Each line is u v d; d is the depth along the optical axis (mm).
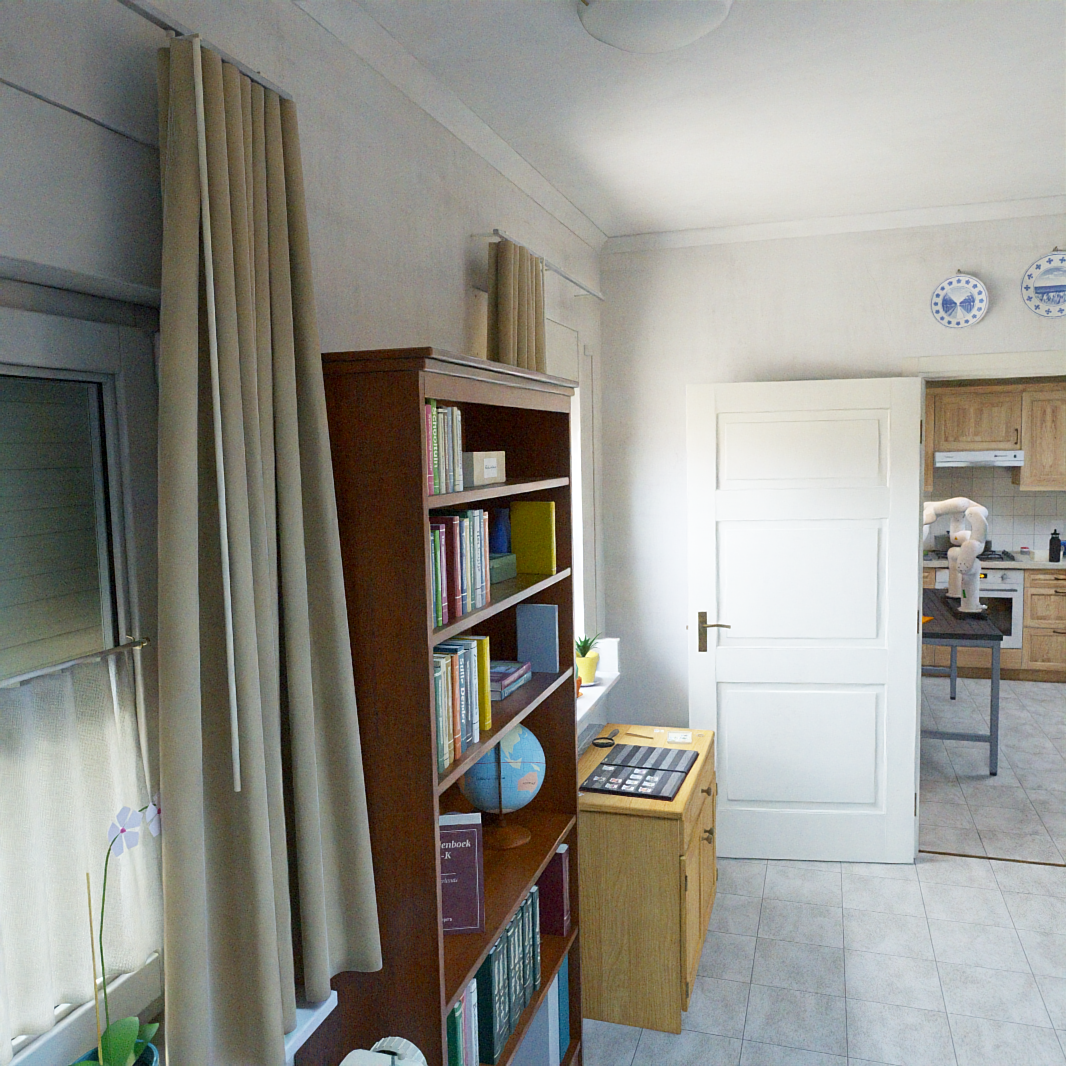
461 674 1844
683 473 4147
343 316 1968
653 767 3108
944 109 2600
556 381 2294
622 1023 2894
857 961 3217
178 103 1278
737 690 3967
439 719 1735
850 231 3835
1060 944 3294
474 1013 1904
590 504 4040
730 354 4035
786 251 3925
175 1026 1323
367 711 1673
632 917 2850
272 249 1483
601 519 4240
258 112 1443
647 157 2971
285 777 1636
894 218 3765
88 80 1286
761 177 3226
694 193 3412
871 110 2594
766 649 3923
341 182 1956
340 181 1952
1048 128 2782
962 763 5146
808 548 3865
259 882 1379
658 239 4056
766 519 3872
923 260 3769
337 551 1596
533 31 2052
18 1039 1328
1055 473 6817
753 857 4016
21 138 1184
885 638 3862
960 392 6946
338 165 1944
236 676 1364
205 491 1381
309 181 1836
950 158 3058
